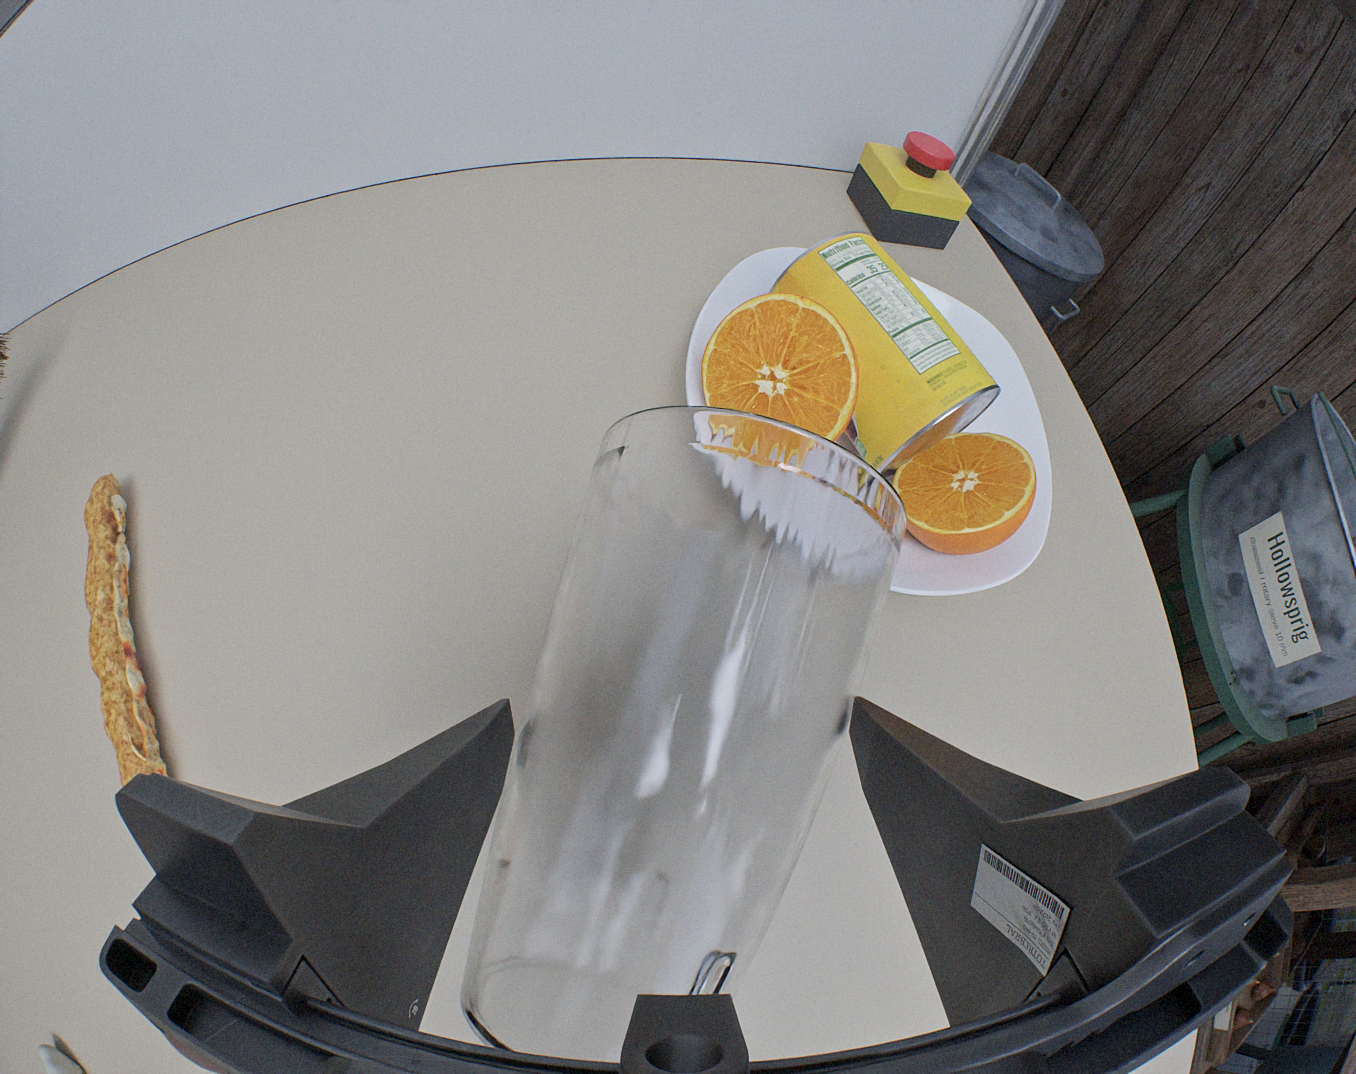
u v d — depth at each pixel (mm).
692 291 321
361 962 54
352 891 56
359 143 303
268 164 285
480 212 334
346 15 206
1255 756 710
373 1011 52
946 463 251
